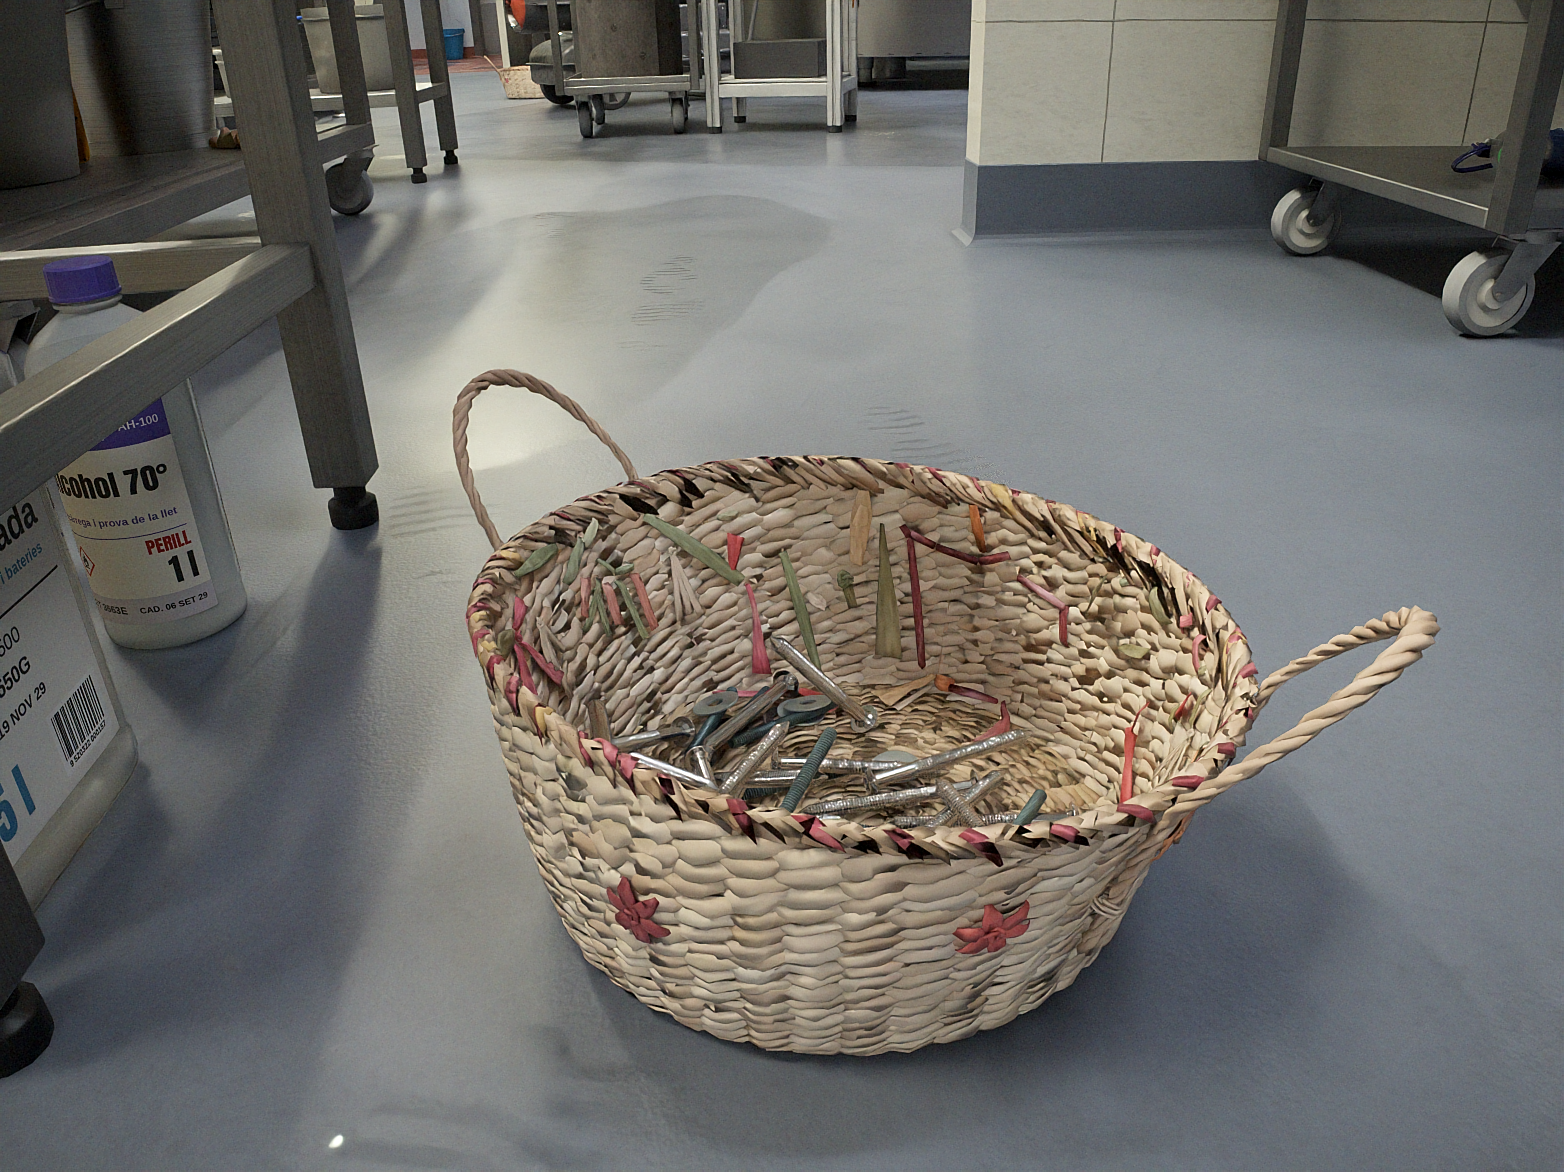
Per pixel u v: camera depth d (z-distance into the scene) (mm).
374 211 2245
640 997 428
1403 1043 410
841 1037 401
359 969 459
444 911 489
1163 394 1087
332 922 484
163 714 632
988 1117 391
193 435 673
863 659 637
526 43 7266
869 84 5079
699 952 384
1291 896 482
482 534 839
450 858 520
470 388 549
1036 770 560
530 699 401
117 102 1743
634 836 375
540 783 407
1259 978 442
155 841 533
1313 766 563
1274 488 877
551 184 2497
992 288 1493
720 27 4499
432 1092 405
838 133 3287
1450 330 1277
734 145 3075
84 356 509
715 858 357
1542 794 536
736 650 627
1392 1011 424
